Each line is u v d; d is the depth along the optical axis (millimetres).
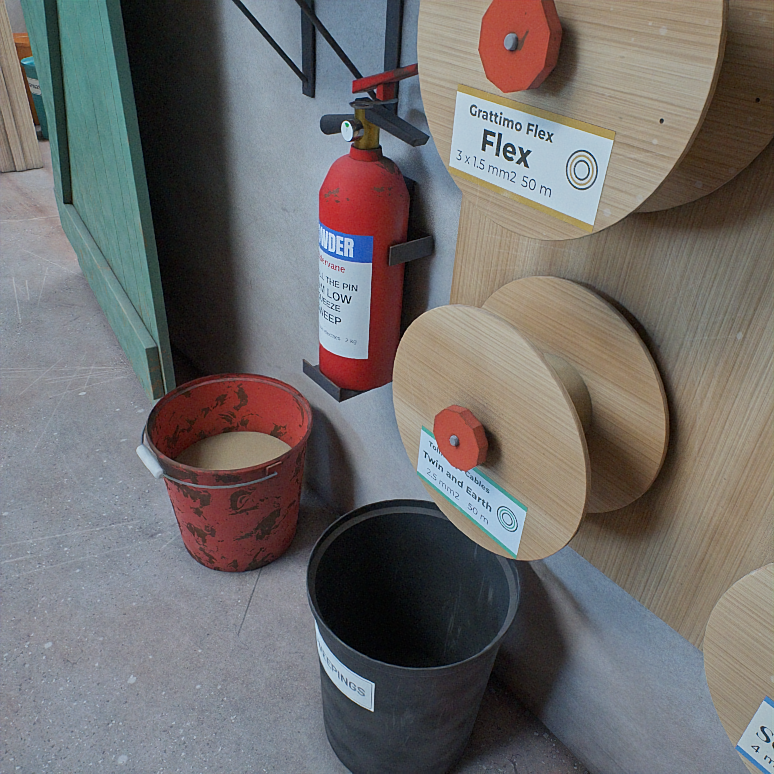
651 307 644
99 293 1682
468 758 992
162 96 1386
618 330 655
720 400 620
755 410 598
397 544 1004
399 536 996
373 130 804
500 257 773
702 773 819
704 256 590
